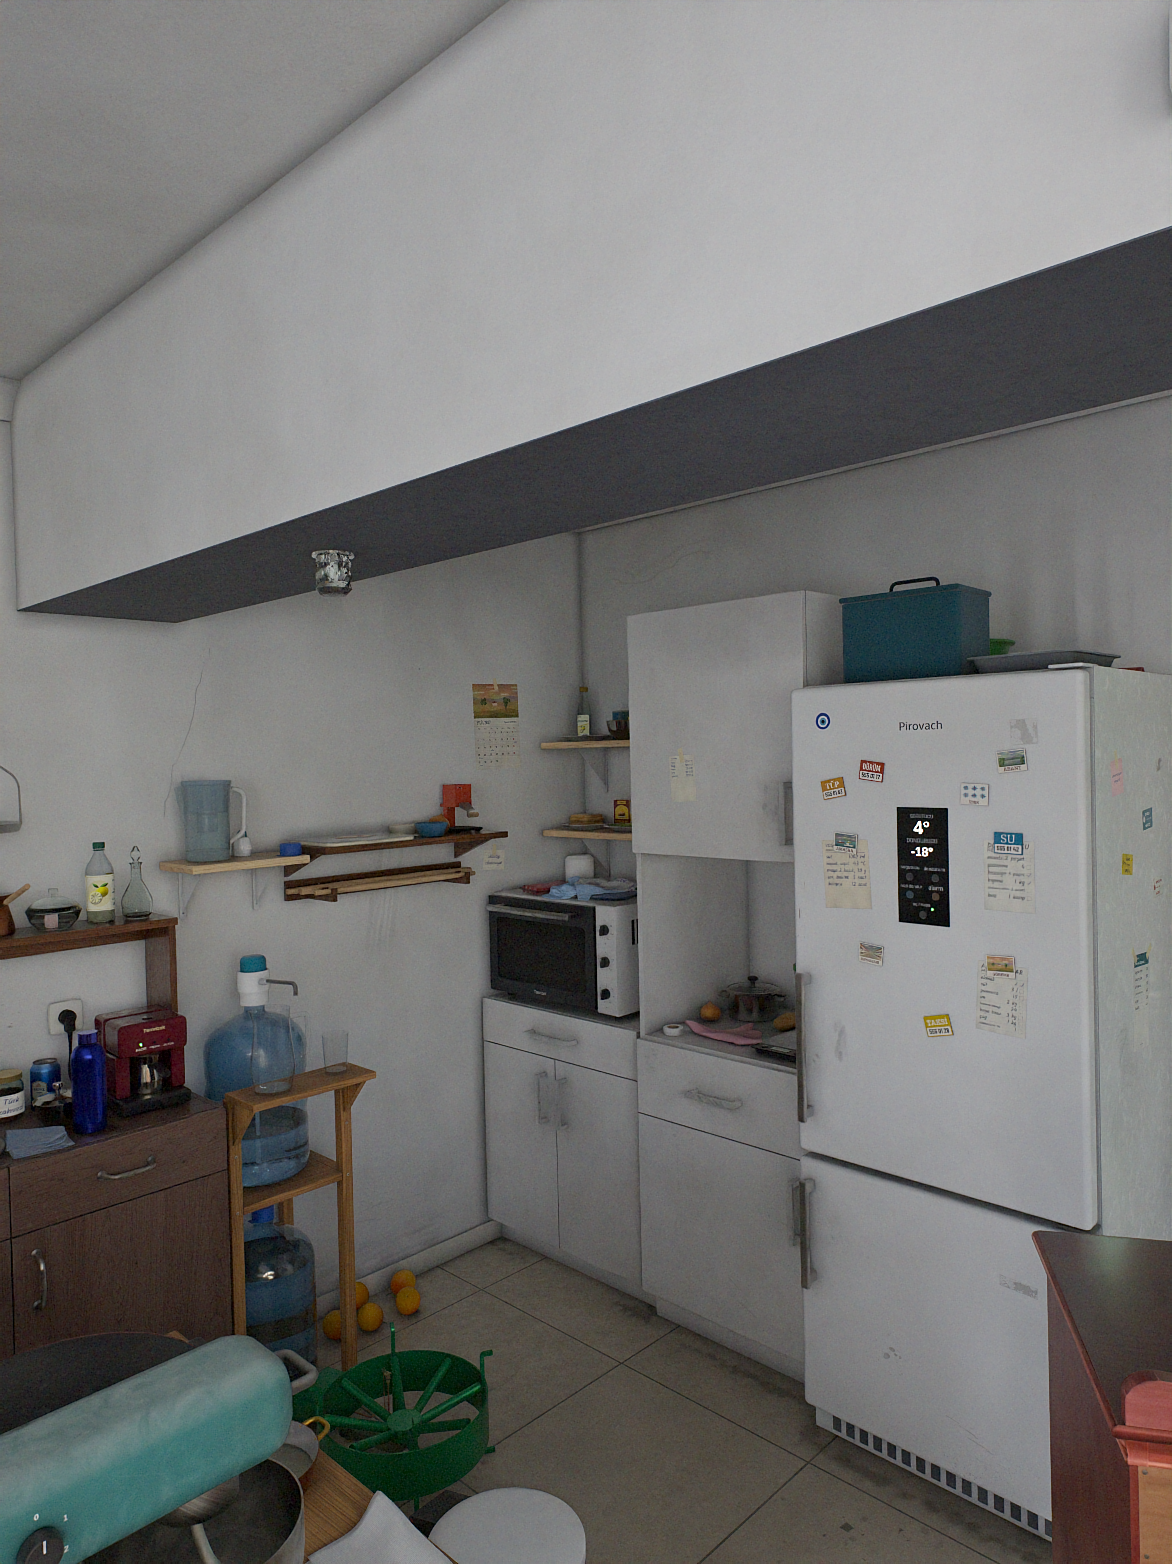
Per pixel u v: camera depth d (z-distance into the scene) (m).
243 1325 2.614
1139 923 2.319
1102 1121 2.146
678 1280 3.011
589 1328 3.095
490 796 3.679
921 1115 2.337
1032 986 2.157
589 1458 2.527
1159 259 0.842
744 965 3.458
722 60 1.072
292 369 1.664
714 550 3.558
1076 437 2.734
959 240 0.905
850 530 3.198
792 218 1.020
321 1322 3.164
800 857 2.535
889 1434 2.418
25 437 2.505
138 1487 0.895
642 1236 3.103
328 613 3.214
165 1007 2.672
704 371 1.099
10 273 1.971
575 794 3.983
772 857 2.740
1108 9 0.818
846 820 2.444
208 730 2.937
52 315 2.157
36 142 1.561
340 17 1.312
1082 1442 1.085
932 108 0.919
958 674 2.403
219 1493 0.967
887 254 0.952
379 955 3.344
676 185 1.118
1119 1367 0.988
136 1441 0.904
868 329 0.967
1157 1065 2.407
